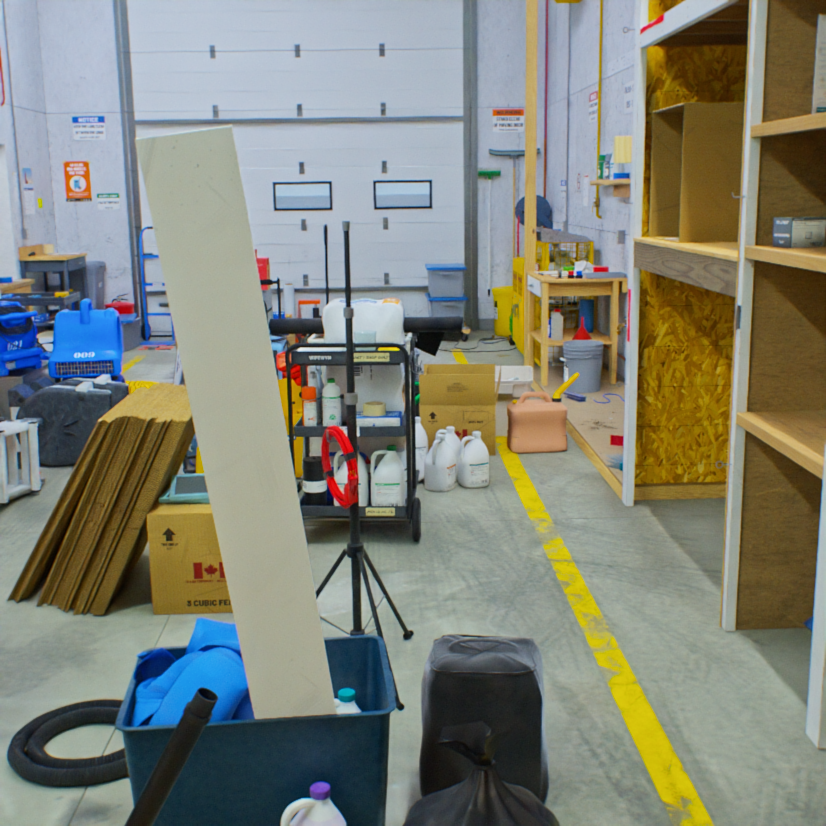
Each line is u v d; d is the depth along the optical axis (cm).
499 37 1132.1
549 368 883.1
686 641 372.0
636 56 489.1
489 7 1125.4
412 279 1176.5
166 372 946.1
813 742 303.1
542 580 431.8
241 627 233.1
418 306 1183.0
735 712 321.5
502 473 594.5
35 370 663.7
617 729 312.5
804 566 376.7
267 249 1164.0
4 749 306.5
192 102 1129.1
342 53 1124.4
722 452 535.3
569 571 441.4
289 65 1124.9
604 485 567.6
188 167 201.3
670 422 531.1
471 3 1112.8
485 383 624.7
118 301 1163.1
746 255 349.8
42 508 541.5
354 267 1171.5
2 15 1005.4
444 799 218.0
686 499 540.1
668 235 496.9
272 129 1137.7
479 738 216.5
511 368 723.3
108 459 403.9
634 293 507.6
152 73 1121.6
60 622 396.9
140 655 263.6
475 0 1122.7
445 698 266.5
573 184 1003.0
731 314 520.8
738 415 361.1
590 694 334.3
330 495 493.6
